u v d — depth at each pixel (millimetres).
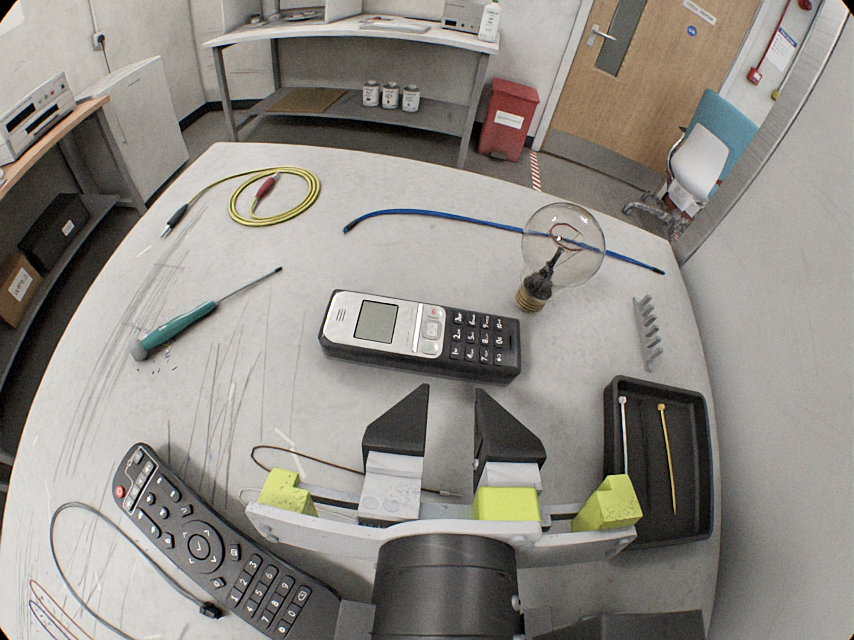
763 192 208
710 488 185
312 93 1818
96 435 160
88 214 1044
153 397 189
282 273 261
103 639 74
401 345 214
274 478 125
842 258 113
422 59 1721
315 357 228
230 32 1152
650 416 232
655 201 1918
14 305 661
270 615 119
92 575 102
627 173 2086
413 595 78
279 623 117
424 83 1875
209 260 259
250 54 1691
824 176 121
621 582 162
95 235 1276
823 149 114
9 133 361
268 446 189
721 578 158
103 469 150
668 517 187
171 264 251
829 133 101
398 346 213
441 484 194
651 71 1374
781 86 914
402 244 294
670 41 1141
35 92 395
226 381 207
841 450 92
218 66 1230
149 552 131
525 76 1695
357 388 221
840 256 115
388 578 88
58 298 1028
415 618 71
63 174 971
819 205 134
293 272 263
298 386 215
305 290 256
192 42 1493
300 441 196
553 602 156
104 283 229
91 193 1259
